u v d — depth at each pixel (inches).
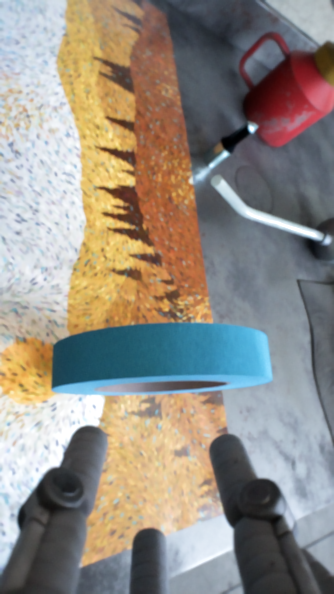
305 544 63.02
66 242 11.32
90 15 14.48
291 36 20.23
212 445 6.18
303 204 20.36
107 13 15.08
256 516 4.53
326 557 65.12
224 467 5.54
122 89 14.38
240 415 13.69
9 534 8.57
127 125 14.05
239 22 19.11
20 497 8.89
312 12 20.47
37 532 4.06
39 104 12.00
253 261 16.50
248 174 18.03
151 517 10.66
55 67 12.76
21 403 9.42
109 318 11.50
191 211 14.92
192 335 6.75
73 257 11.32
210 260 14.90
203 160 16.29
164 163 14.67
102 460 5.64
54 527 4.16
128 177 13.44
